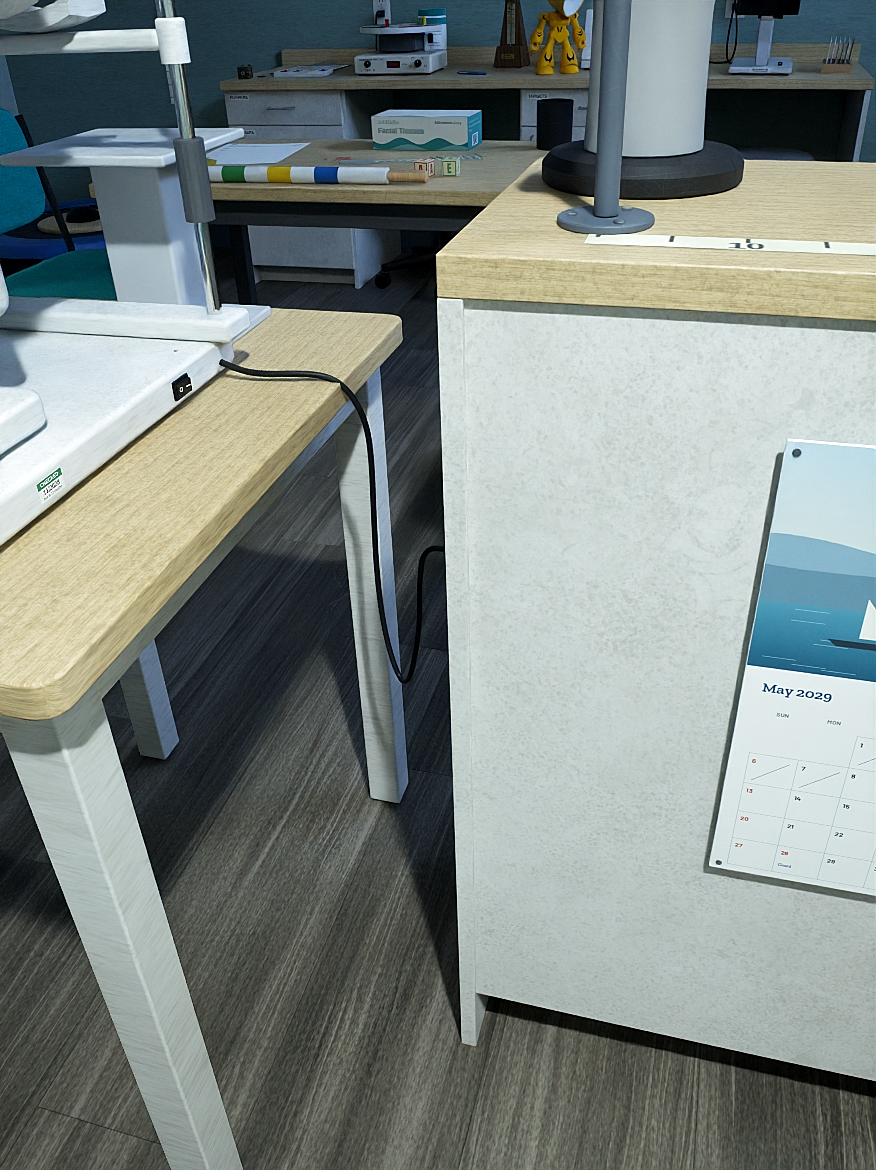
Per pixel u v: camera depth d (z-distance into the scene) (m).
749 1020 0.980
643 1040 1.132
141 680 1.461
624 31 0.615
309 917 1.295
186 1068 0.843
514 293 0.632
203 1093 0.884
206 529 0.708
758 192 0.765
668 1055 1.115
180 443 0.825
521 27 3.480
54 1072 1.119
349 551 1.220
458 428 0.697
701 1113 1.057
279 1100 1.085
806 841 0.814
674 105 0.746
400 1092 1.088
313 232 3.697
